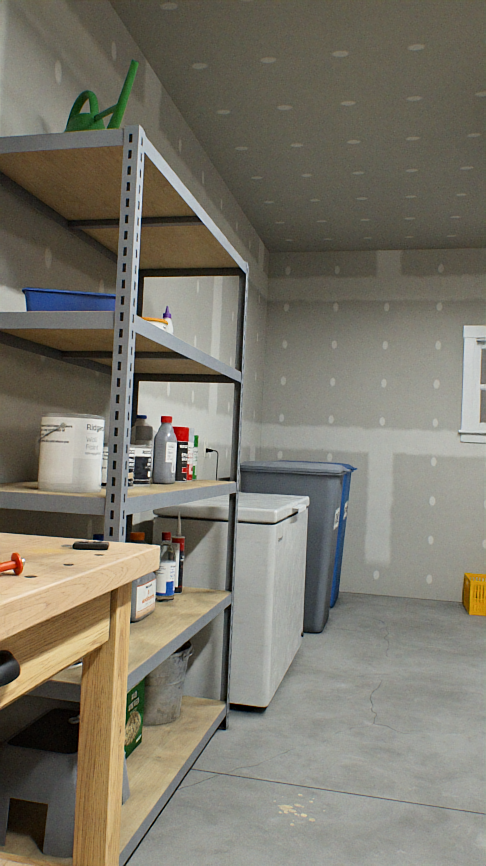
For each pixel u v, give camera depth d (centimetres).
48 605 97.0
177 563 259.8
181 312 353.2
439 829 200.2
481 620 468.5
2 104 192.3
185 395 365.0
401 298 545.0
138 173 159.1
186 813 203.0
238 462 268.6
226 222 433.4
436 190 422.9
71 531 243.1
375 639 407.6
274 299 568.3
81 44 236.4
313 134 356.2
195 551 288.3
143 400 306.1
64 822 163.4
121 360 157.5
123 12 262.6
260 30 270.1
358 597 527.5
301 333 562.2
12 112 197.3
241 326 273.0
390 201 444.5
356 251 554.4
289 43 277.9
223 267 274.7
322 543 412.1
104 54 254.2
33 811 181.6
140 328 164.6
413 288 543.2
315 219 485.0
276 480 417.2
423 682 332.5
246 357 502.7
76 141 162.3
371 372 548.3
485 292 530.8
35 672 105.1
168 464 224.8
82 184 193.5
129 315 157.4
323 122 342.9
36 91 209.4
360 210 463.2
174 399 347.6
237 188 434.2
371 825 200.8
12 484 188.9
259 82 308.3
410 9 253.3
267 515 281.9
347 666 352.7
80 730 133.6
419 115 331.4
